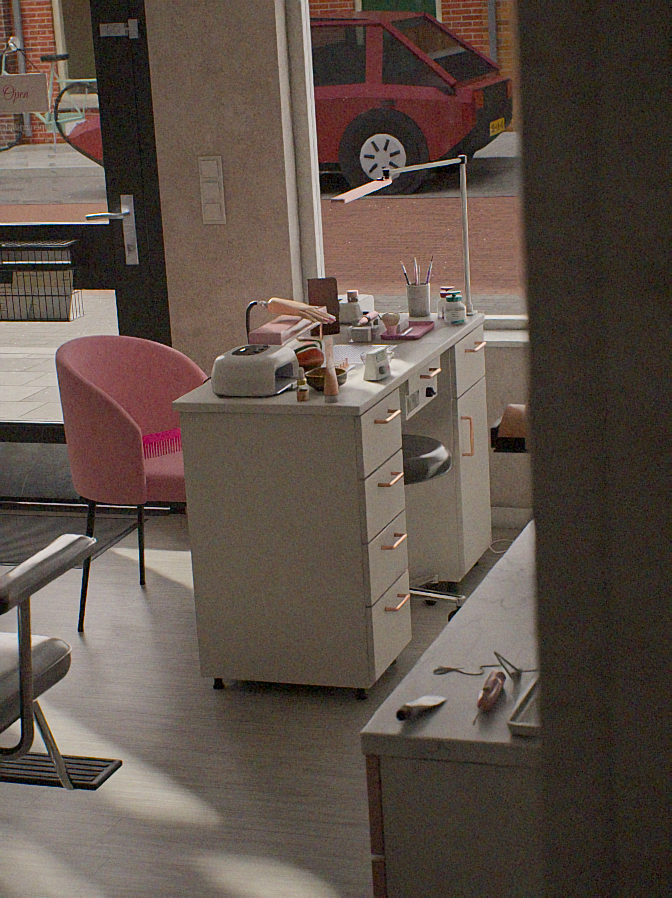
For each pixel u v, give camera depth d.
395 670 5.114
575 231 0.735
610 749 0.785
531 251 0.743
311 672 4.930
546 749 0.794
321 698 4.951
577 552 0.768
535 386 0.756
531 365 0.754
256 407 4.779
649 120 0.704
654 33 0.695
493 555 6.031
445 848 2.417
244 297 6.405
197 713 4.901
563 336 0.747
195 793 4.428
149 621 5.613
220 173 6.311
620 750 0.771
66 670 3.577
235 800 4.379
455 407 5.540
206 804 4.367
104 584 5.976
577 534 0.766
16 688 3.396
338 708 4.879
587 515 0.763
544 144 0.731
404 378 5.031
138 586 5.936
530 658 2.625
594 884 0.803
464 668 2.603
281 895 3.921
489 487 5.902
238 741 4.709
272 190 6.277
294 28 6.214
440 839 2.416
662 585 0.747
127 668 5.246
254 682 5.089
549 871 0.808
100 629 5.569
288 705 4.918
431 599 5.406
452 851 2.414
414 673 2.596
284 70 6.213
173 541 6.379
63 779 3.858
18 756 3.338
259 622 4.942
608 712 0.781
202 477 4.889
